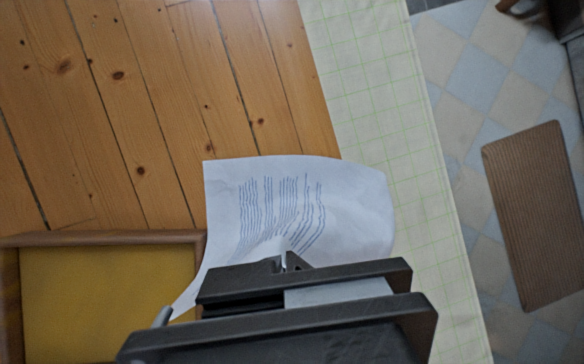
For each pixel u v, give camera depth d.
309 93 0.265
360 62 0.272
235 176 0.261
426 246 0.295
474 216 1.232
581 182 1.290
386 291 0.077
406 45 0.277
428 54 1.153
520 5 1.190
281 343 0.066
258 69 0.258
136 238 0.222
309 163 0.269
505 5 1.146
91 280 0.231
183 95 0.251
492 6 1.174
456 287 0.303
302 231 0.159
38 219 0.243
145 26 0.243
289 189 0.268
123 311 0.236
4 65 0.232
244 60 0.256
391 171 0.284
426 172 0.289
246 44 0.255
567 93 1.248
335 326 0.067
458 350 0.308
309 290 0.081
